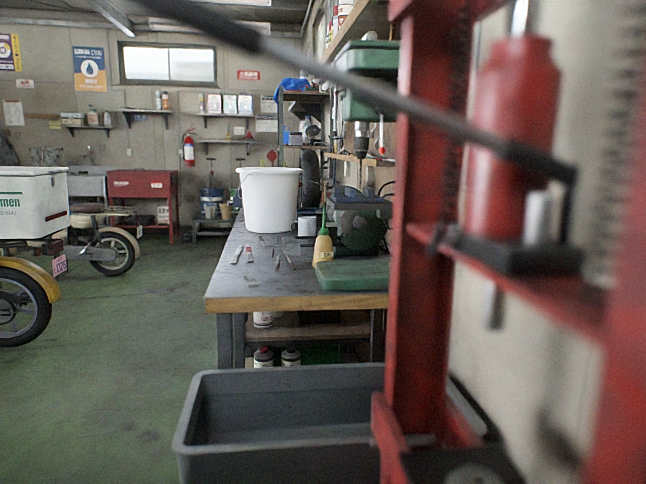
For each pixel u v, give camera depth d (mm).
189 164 5873
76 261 4745
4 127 5667
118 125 5814
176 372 2488
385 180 1858
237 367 1828
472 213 476
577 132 712
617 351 272
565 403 748
